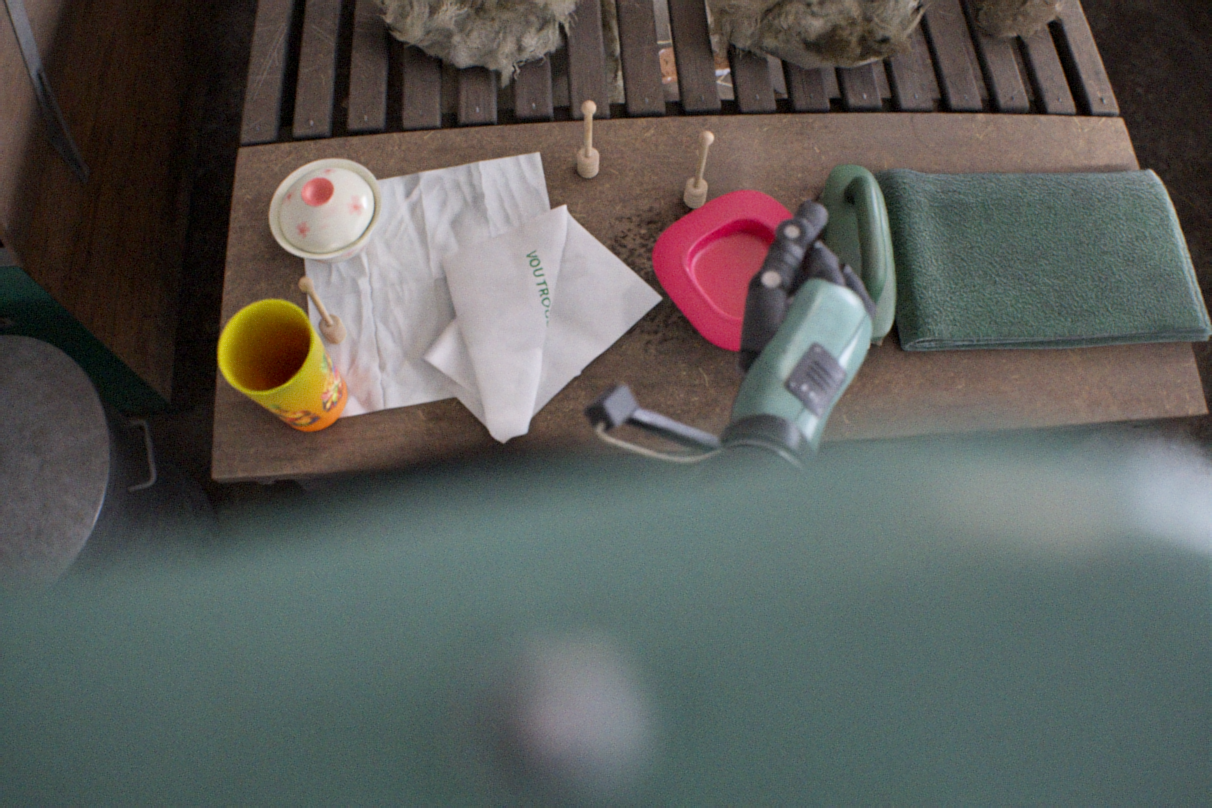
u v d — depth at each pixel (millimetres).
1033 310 903
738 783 59
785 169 971
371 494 148
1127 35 2070
